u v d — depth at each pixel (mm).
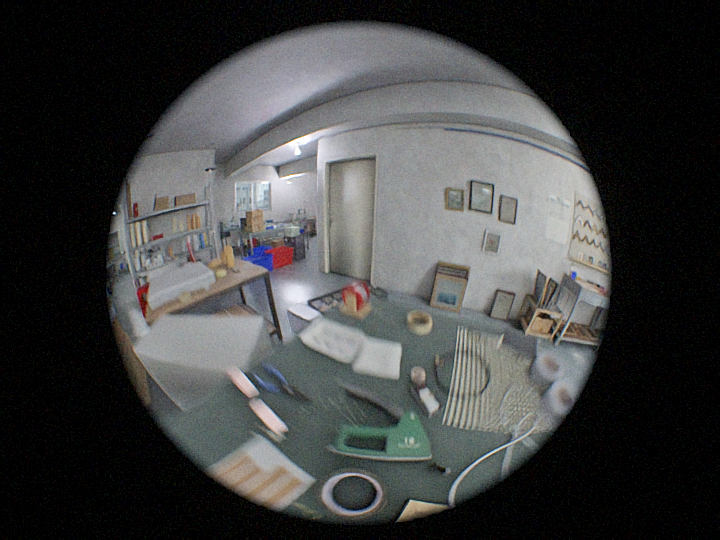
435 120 1585
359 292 620
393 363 422
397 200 2307
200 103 924
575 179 786
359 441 233
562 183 968
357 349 464
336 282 3017
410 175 2096
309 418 274
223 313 1543
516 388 273
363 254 2967
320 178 2805
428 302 2427
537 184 1227
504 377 324
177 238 2611
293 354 449
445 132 1635
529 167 1211
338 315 650
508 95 760
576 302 919
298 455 190
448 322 603
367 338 534
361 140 2229
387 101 1569
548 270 1433
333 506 86
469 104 1119
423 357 450
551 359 276
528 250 1561
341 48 738
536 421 155
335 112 1948
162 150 1425
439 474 143
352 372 406
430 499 94
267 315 1992
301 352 461
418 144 1879
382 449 215
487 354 423
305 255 4582
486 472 108
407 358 451
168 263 1685
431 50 617
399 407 307
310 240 6599
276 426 212
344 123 1963
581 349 852
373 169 2407
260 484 106
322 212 3006
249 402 278
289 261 3868
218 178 3992
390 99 1539
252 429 218
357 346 471
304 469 163
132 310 1278
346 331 540
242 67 664
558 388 173
